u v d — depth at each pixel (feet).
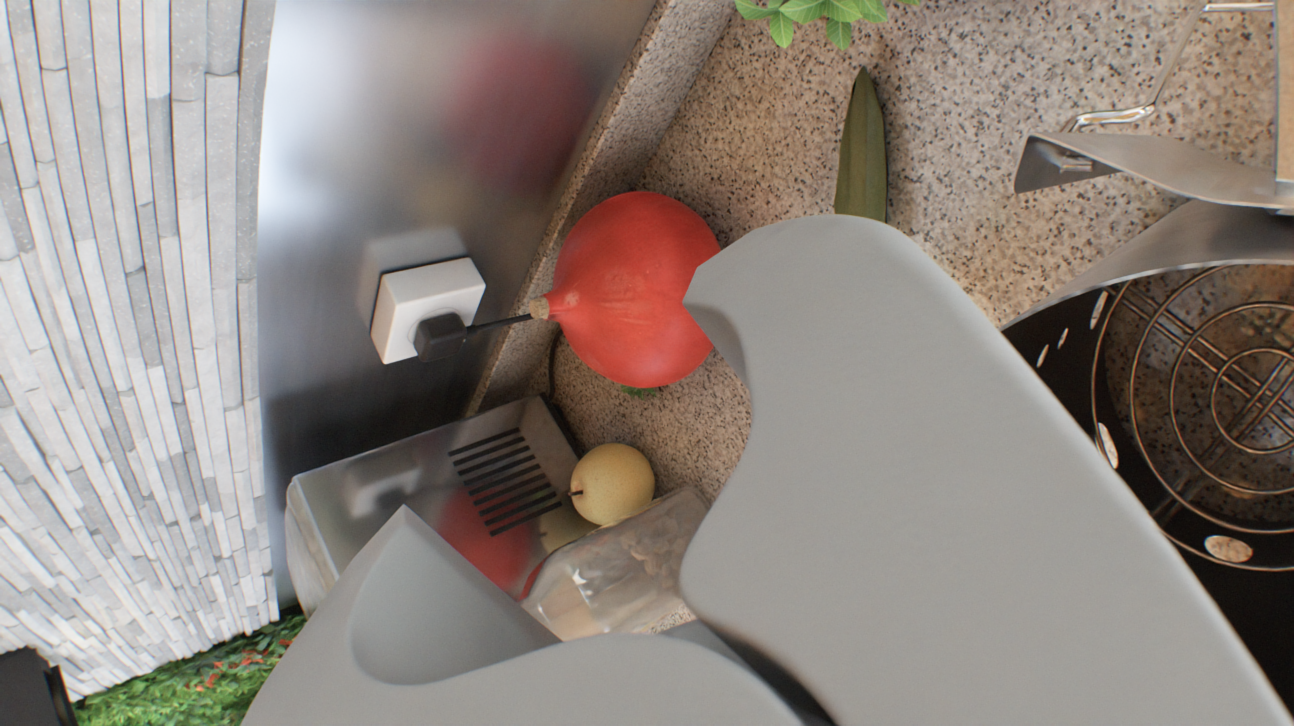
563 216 2.016
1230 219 0.458
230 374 1.636
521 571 2.216
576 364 2.564
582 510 2.253
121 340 1.289
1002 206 1.294
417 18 1.214
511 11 1.330
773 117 1.661
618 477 2.230
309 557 1.987
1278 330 0.944
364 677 0.182
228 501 2.152
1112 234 1.141
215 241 1.261
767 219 1.756
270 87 1.138
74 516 1.663
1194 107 0.972
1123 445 1.164
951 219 1.386
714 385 2.047
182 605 2.608
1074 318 0.931
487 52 1.387
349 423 2.338
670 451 2.274
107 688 2.865
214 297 1.394
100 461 1.575
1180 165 0.536
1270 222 0.405
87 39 0.791
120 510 1.760
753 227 1.796
